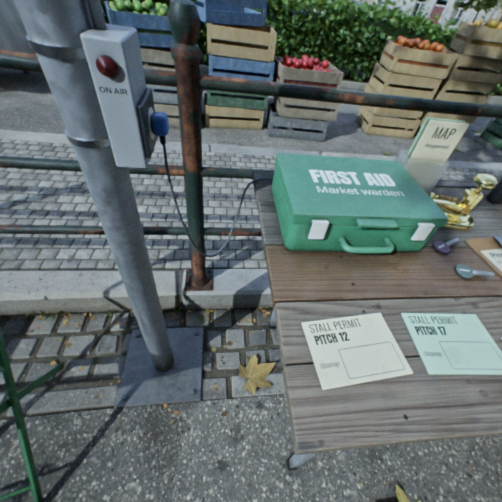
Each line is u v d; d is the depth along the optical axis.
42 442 0.907
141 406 1.004
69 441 0.915
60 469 0.868
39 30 0.344
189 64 0.662
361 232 0.555
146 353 1.132
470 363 0.445
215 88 0.720
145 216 1.545
